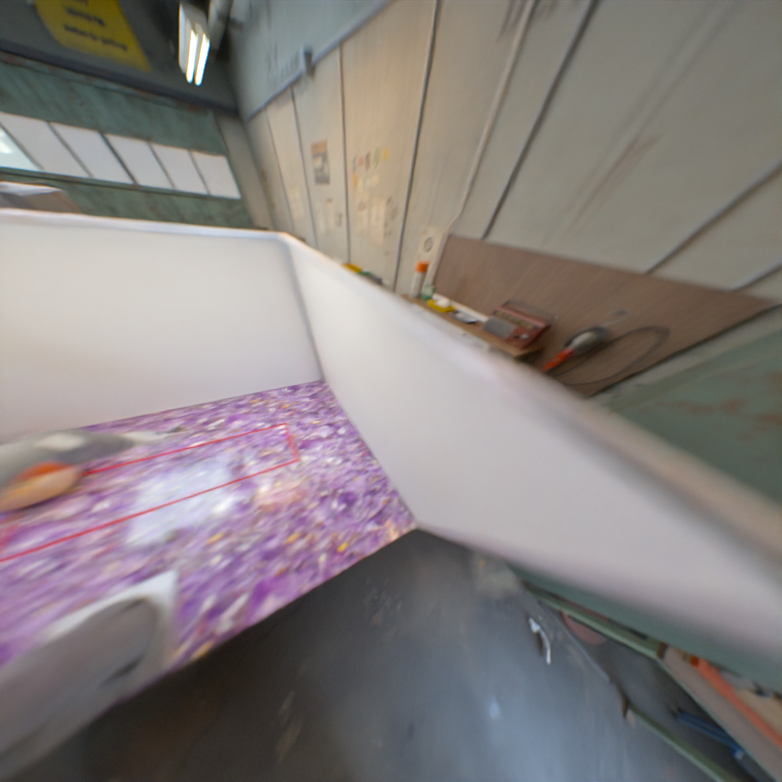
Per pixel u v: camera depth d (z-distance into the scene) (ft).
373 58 3.127
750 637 0.383
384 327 1.189
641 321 2.054
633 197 1.839
